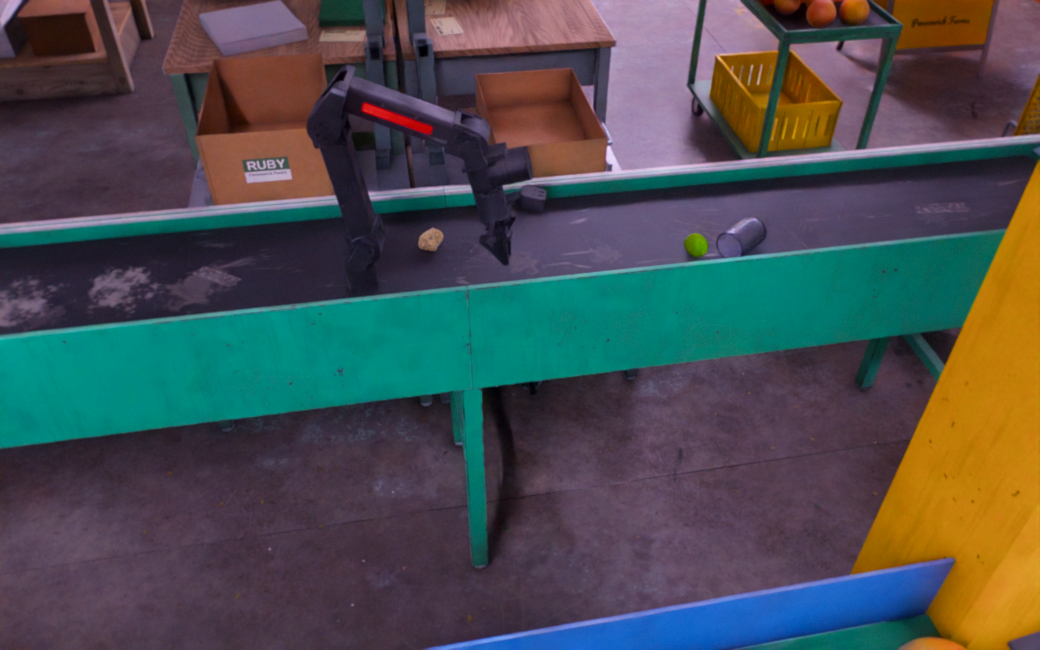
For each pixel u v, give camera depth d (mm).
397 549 2177
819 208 1962
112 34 3857
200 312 1640
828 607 917
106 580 2092
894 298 1793
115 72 3967
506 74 2441
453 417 2361
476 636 2002
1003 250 782
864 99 4163
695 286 1659
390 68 2440
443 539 2202
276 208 1862
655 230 1881
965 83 4324
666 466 2401
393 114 1444
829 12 2955
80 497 2278
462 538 2206
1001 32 4839
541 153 2150
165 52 4400
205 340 1511
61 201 3342
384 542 2192
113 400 1558
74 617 2017
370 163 2455
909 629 953
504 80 2451
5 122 3809
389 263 1770
